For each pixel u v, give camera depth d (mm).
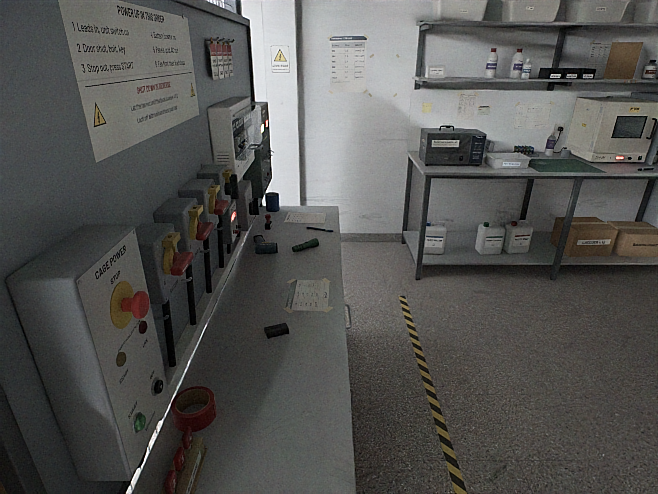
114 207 768
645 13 3011
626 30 3296
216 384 1103
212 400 989
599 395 2236
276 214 2270
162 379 780
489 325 2806
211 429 971
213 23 1423
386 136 3625
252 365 1171
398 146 3662
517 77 3210
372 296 3130
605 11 2951
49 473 591
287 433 963
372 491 1734
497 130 3536
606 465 1853
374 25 3263
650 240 3407
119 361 609
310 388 1093
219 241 1422
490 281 3352
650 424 2062
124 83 803
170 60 1037
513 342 2642
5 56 508
